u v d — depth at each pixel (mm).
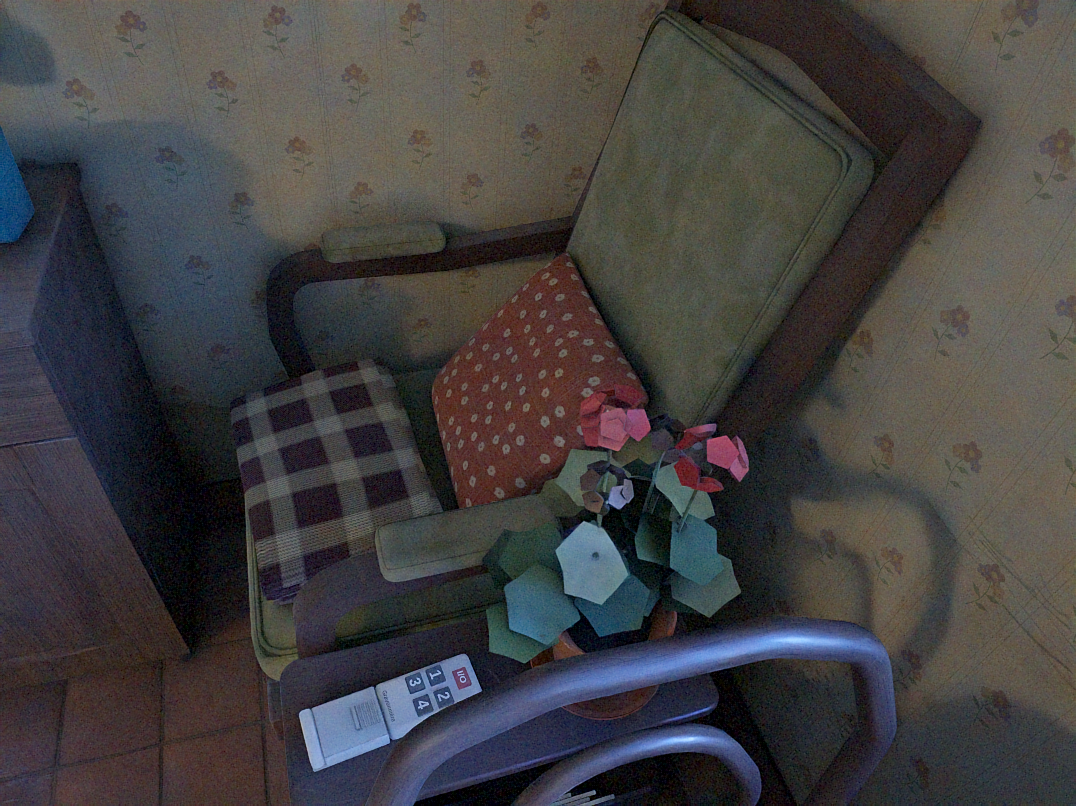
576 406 900
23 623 1021
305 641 757
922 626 791
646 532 597
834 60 719
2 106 886
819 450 923
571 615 575
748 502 1108
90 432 872
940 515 745
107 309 1025
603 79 1112
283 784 1158
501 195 1200
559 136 1157
